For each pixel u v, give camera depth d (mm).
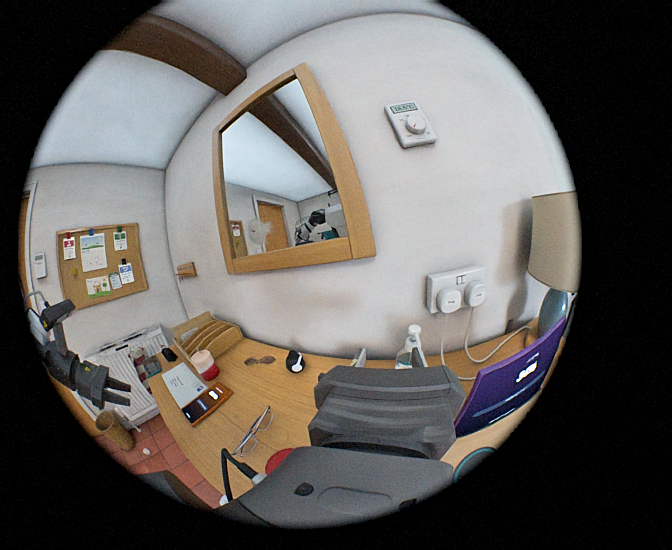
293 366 313
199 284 723
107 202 482
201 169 582
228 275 554
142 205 769
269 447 110
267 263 410
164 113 432
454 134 158
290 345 457
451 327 216
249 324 544
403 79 169
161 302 829
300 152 332
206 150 553
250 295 506
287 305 432
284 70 309
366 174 282
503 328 118
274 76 331
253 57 326
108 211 498
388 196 269
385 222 280
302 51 257
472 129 124
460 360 157
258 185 406
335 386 75
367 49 168
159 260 886
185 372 303
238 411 195
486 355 110
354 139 277
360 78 221
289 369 320
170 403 164
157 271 855
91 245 366
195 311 859
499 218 136
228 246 487
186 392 221
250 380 304
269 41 249
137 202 726
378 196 279
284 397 242
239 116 414
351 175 275
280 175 368
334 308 362
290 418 181
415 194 240
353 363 109
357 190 275
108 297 439
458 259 207
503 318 123
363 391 63
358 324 336
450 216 207
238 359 401
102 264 439
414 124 178
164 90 291
